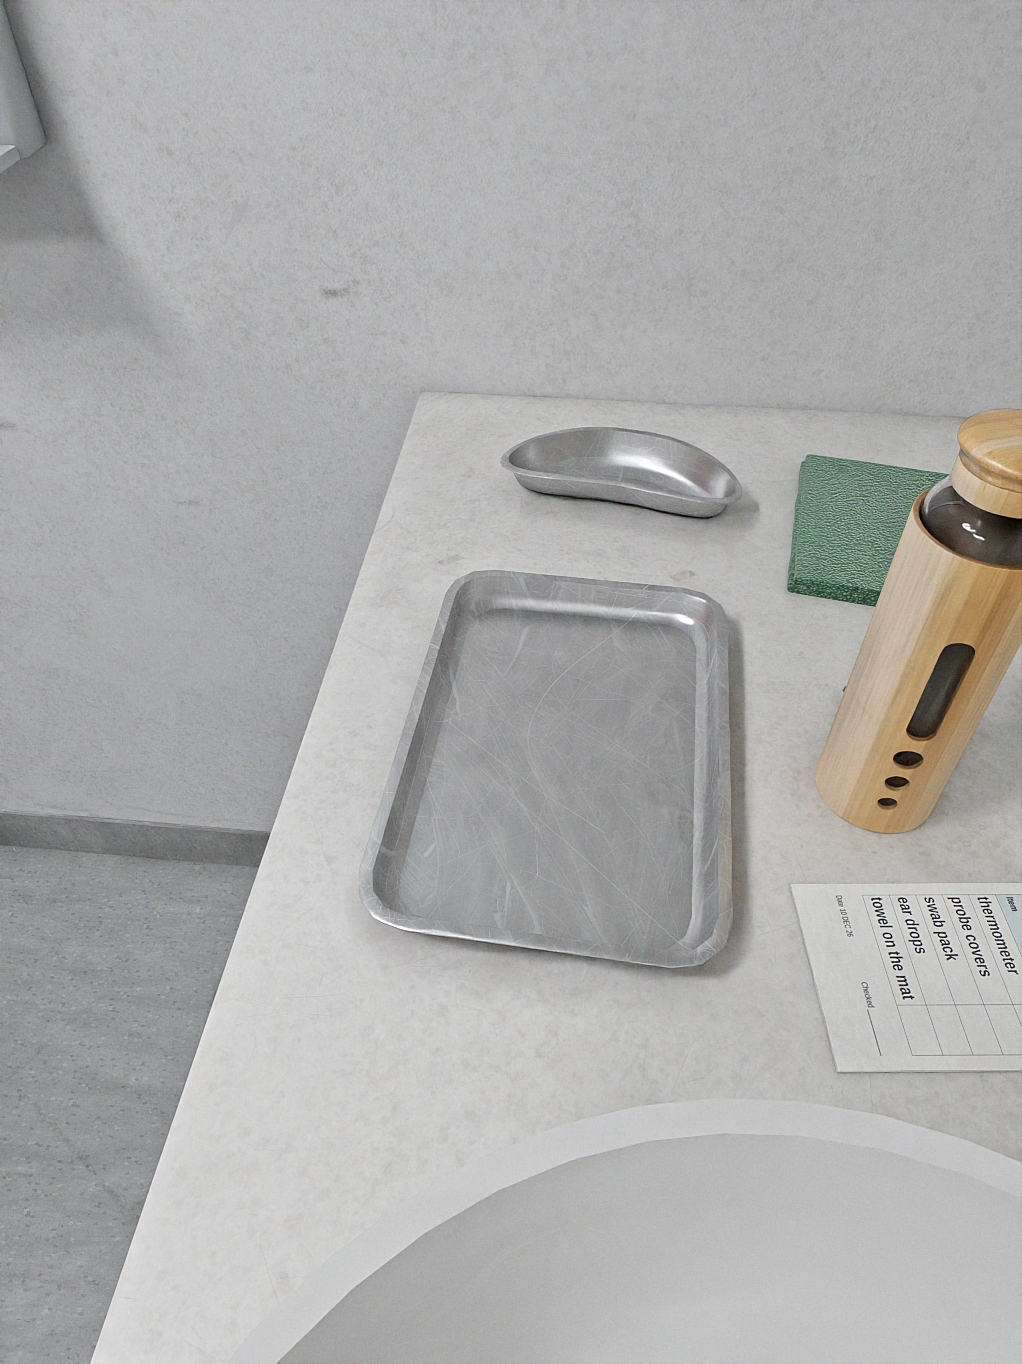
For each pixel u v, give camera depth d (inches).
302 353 35.83
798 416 34.82
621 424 34.42
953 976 18.90
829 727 23.79
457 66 28.58
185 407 38.03
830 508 29.65
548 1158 11.38
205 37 28.71
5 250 34.12
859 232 30.78
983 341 32.90
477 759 23.01
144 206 32.50
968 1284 12.42
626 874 20.66
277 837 21.41
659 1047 17.95
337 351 35.62
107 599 46.20
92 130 30.92
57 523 43.06
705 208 30.73
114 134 30.94
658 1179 12.19
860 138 28.86
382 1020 18.34
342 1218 15.87
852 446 33.32
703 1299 13.66
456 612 26.21
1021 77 27.35
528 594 26.98
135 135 30.90
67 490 41.65
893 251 31.09
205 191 31.94
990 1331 12.57
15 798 59.57
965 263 31.13
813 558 27.84
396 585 27.83
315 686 49.20
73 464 40.61
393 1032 18.16
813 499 30.01
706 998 18.65
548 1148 11.45
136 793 57.82
